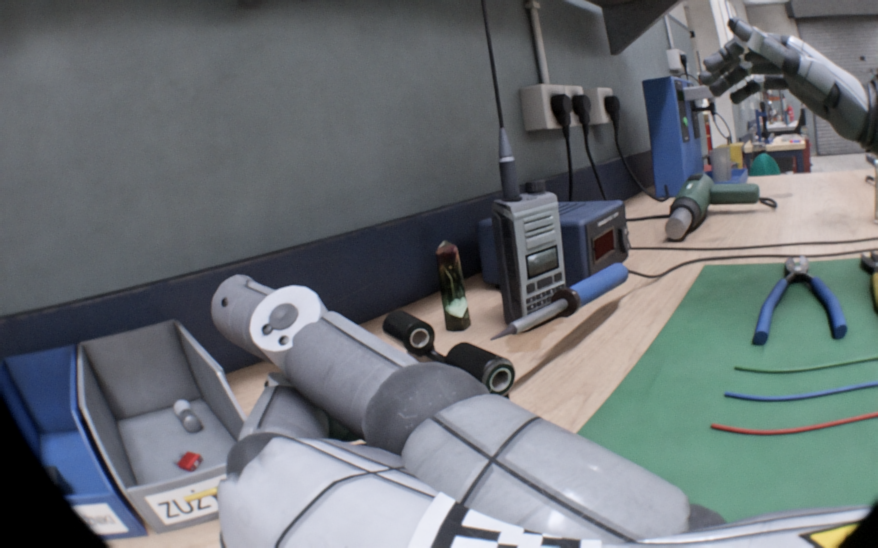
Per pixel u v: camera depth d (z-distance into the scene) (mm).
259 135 429
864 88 244
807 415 161
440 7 644
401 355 71
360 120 531
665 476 166
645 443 201
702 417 207
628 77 1201
